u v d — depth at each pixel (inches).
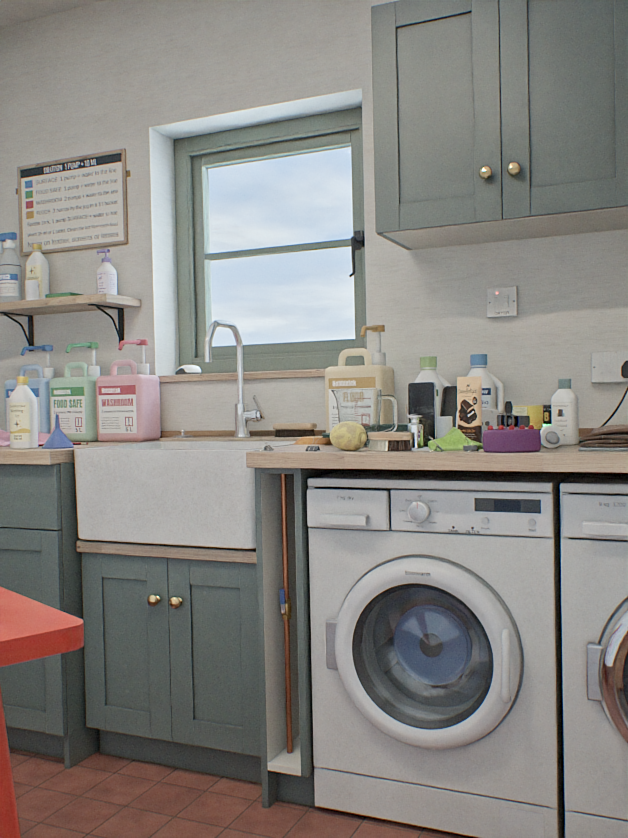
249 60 109.23
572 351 93.80
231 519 86.13
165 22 114.29
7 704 97.52
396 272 101.92
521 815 74.99
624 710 69.44
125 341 107.83
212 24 111.32
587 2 81.16
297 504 82.01
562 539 72.85
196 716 90.67
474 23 85.35
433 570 75.80
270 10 107.78
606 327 92.25
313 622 82.77
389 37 89.06
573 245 93.42
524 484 73.91
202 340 121.24
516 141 83.98
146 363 117.20
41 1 118.12
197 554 88.95
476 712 74.68
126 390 109.85
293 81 106.76
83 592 96.06
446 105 87.09
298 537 82.07
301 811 83.61
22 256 125.75
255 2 108.63
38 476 94.21
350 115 110.02
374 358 97.45
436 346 100.15
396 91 88.93
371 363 98.37
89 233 120.27
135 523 91.06
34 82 123.84
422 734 76.64
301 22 106.07
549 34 82.69
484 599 74.05
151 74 115.46
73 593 95.58
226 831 80.02
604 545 71.38
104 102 118.81
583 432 92.78
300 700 82.51
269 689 84.80
